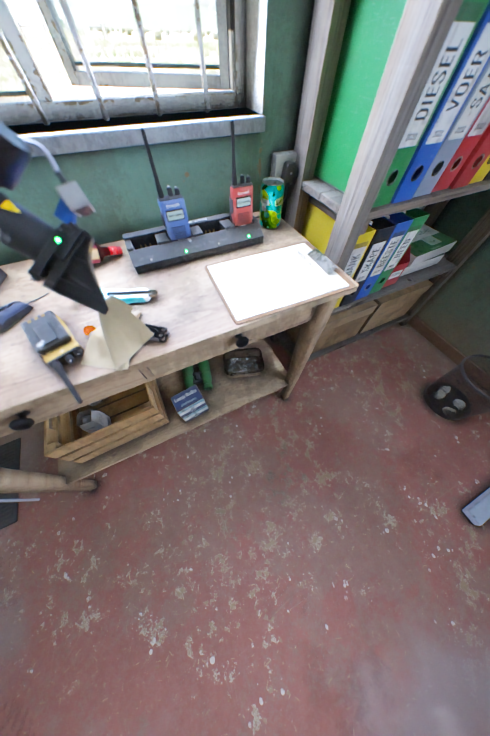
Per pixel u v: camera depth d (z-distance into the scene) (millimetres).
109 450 830
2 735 614
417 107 430
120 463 1002
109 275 534
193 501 924
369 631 728
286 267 553
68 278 326
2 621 731
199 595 770
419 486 964
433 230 1088
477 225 981
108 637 715
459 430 1103
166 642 710
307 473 988
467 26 364
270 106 571
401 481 974
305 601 765
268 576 799
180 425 904
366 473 991
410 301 1262
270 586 785
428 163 544
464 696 659
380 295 974
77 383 371
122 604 756
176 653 698
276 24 472
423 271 1069
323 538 861
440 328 1341
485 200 980
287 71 534
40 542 845
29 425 407
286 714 638
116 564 813
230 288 505
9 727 621
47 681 665
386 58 434
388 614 750
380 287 968
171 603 759
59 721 627
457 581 798
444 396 1158
